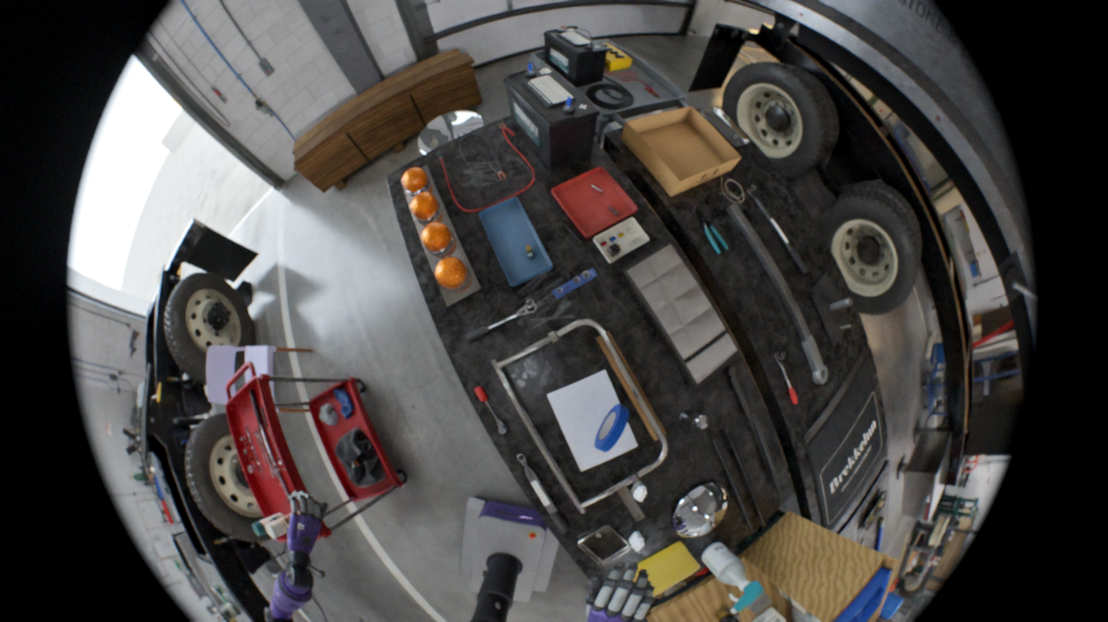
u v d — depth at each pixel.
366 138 1.713
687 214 0.830
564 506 0.624
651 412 0.649
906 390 1.361
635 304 0.759
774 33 1.169
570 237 0.809
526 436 0.676
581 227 0.814
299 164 1.451
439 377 1.588
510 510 1.250
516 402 0.658
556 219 0.824
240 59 0.604
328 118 1.512
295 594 0.238
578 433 0.677
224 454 0.764
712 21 2.462
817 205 1.918
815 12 0.484
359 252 1.803
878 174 1.074
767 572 0.411
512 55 2.355
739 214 0.803
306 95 1.462
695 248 0.805
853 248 1.419
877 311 1.173
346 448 1.244
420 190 0.815
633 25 2.387
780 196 0.863
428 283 0.780
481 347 0.734
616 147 0.903
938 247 0.645
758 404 0.677
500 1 1.631
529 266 0.785
